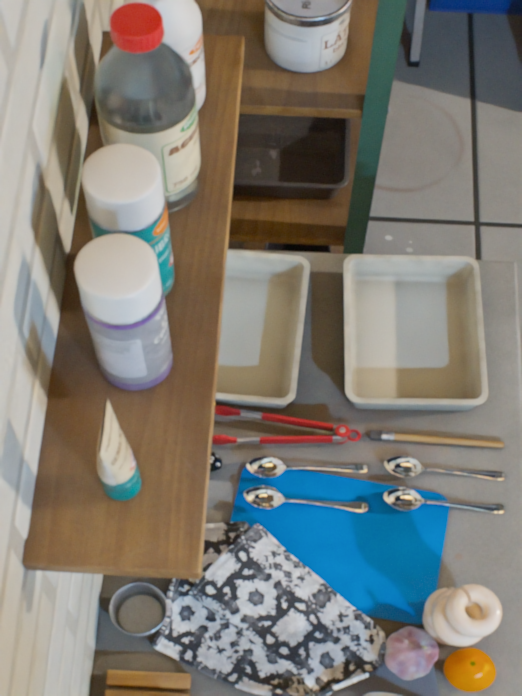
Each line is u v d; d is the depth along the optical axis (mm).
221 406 1419
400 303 1512
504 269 1538
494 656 1319
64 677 1121
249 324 1497
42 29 866
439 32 2799
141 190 857
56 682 1076
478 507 1391
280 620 1315
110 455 830
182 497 929
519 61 2762
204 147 1076
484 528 1385
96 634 1327
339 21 1587
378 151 1717
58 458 942
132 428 954
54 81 919
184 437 951
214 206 1048
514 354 1485
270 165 2023
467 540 1378
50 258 948
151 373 945
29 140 853
